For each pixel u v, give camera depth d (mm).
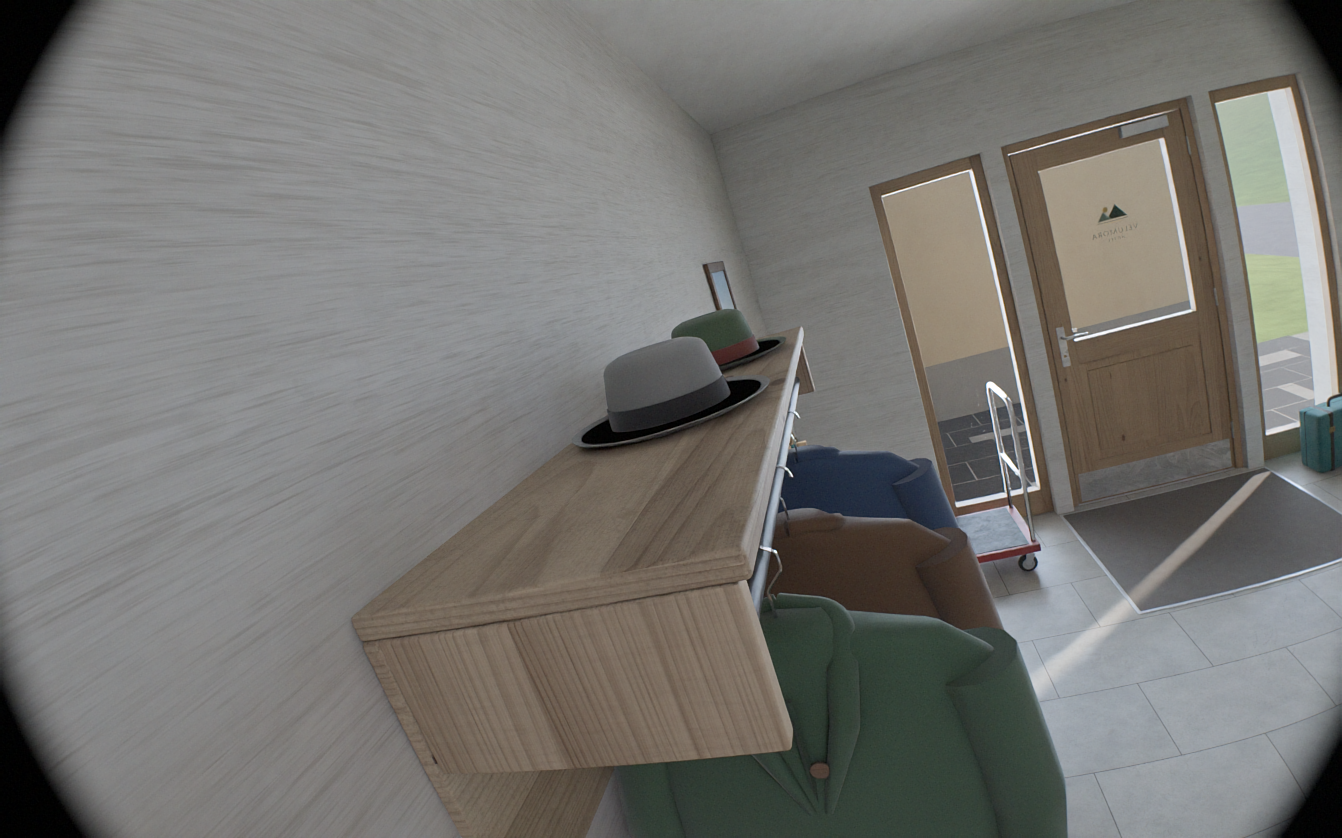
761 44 2291
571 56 1459
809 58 2635
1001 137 3223
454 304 768
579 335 1106
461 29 951
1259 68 2816
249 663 412
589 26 1679
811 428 3845
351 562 525
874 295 3572
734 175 3567
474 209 868
